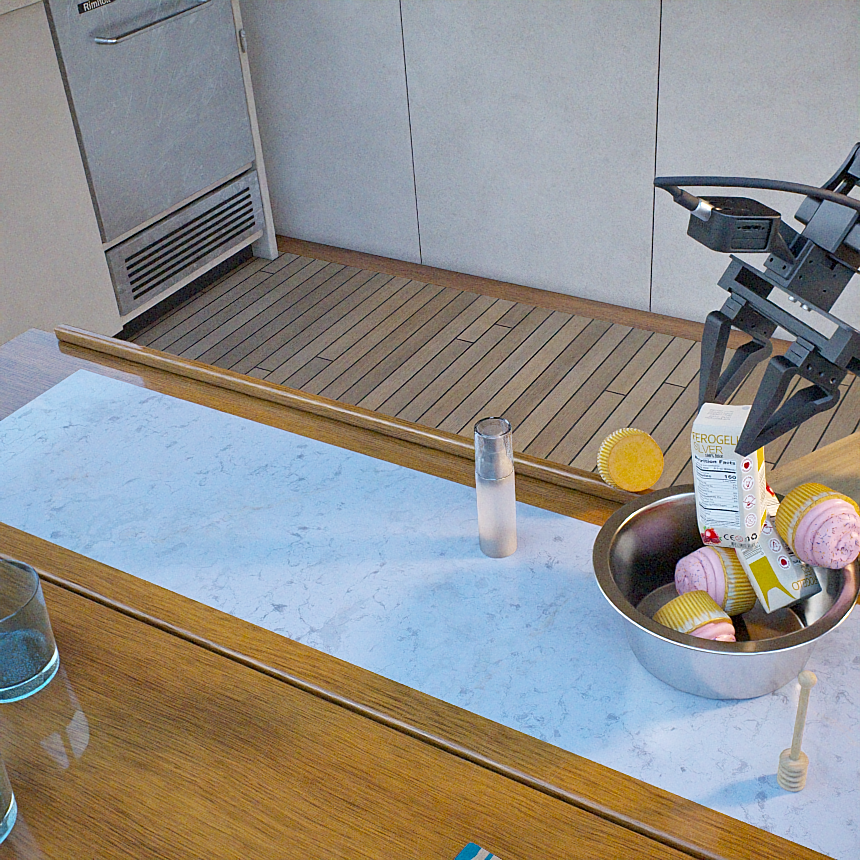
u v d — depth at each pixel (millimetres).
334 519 1165
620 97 2688
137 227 2873
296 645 1023
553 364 2765
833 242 783
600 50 2655
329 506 1183
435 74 2914
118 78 2681
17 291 2581
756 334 868
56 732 958
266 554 1127
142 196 2834
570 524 1134
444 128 2981
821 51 2406
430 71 2917
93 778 916
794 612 1012
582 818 855
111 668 1014
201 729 950
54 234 2631
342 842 852
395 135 3072
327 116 3157
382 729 937
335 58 3046
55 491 1237
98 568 1127
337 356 2864
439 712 948
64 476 1258
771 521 964
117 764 926
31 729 962
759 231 765
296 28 3062
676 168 2706
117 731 954
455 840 846
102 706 978
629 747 906
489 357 2811
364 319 3010
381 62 2979
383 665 996
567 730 924
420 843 846
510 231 3038
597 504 1166
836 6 2347
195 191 2988
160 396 1380
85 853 859
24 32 2435
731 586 978
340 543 1134
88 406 1372
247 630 1042
